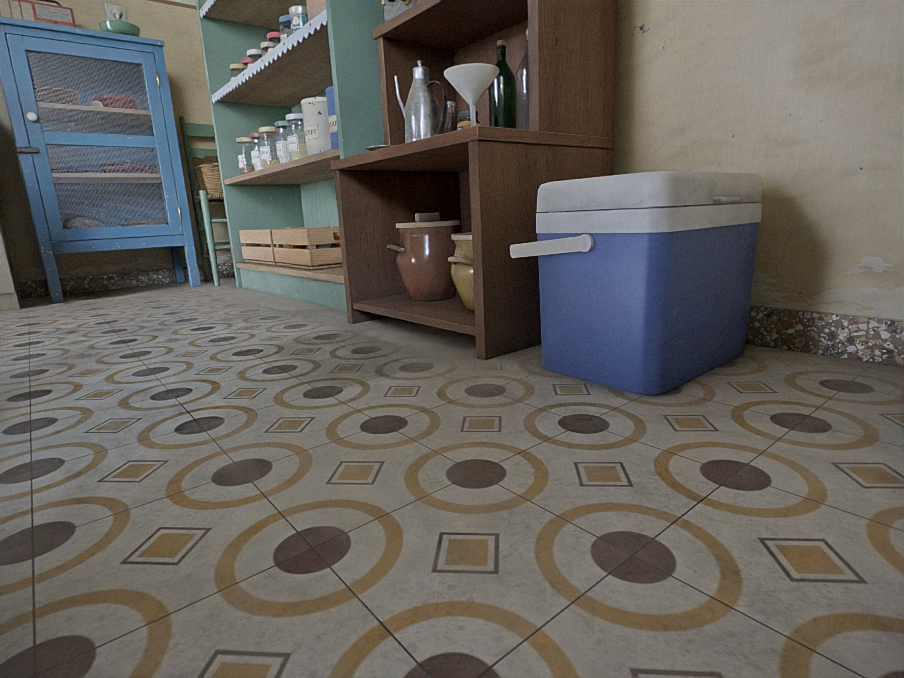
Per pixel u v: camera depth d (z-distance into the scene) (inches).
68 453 27.49
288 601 15.97
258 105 94.59
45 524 20.85
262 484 23.24
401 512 20.51
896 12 31.96
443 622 14.85
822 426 26.36
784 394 30.93
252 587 16.66
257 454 26.30
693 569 16.51
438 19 50.92
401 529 19.39
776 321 40.16
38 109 82.58
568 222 33.44
